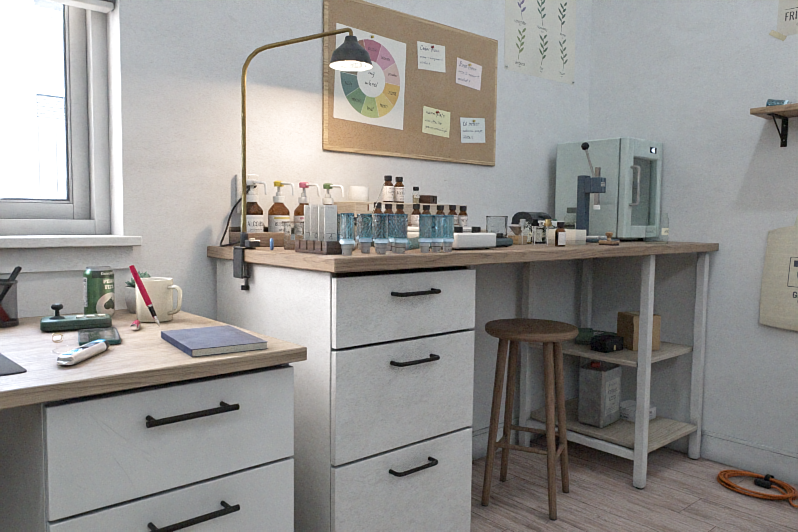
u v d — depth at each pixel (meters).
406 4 2.249
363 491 1.460
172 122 1.730
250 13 1.861
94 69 1.686
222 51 1.811
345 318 1.395
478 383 2.629
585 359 3.016
